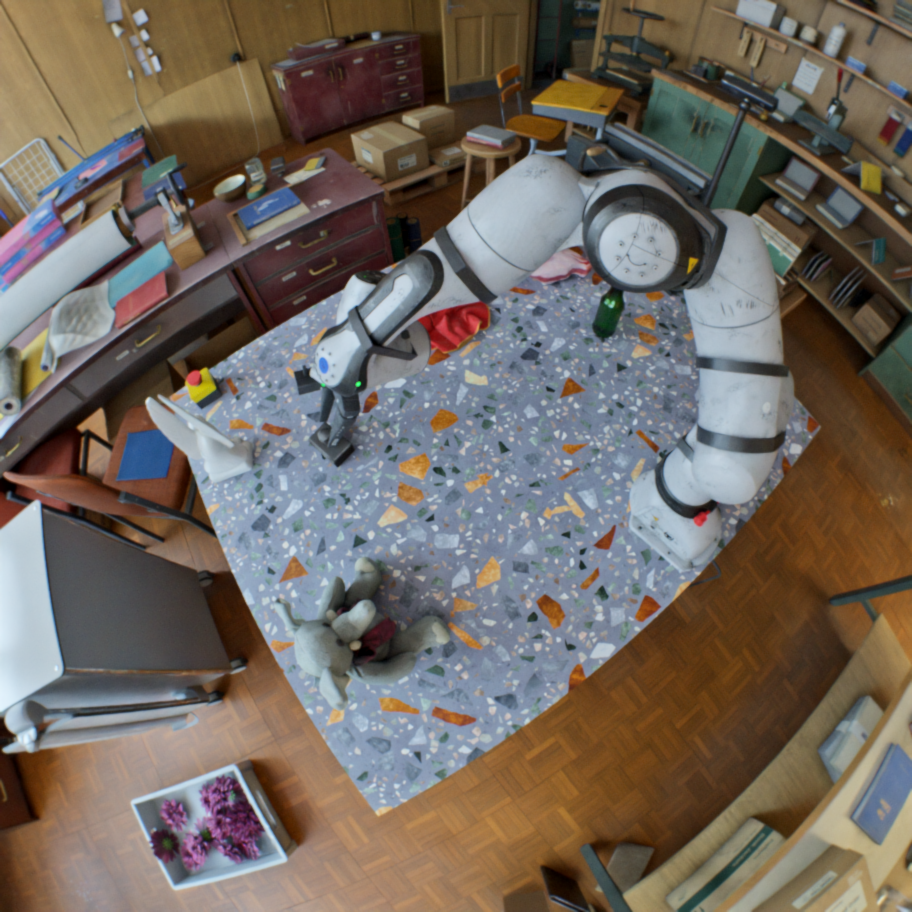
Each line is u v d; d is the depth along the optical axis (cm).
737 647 135.3
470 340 99.1
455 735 65.5
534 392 93.0
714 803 110.7
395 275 44.9
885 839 44.6
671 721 126.2
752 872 69.7
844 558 145.8
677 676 132.9
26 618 60.4
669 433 88.3
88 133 191.6
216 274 114.1
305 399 93.8
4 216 176.0
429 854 109.3
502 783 120.6
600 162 121.4
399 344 58.1
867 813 47.4
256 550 79.6
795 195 177.7
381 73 269.9
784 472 83.8
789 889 43.6
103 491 85.7
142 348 117.6
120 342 109.7
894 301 176.4
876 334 172.4
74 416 143.4
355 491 84.5
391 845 110.7
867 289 190.9
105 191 156.7
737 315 36.5
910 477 159.9
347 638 57.9
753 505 80.9
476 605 75.1
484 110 316.5
